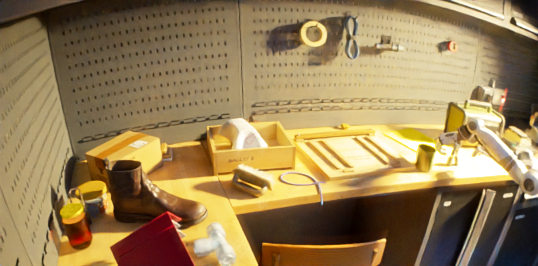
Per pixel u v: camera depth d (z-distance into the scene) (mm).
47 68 1138
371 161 1376
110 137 1496
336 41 1382
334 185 1282
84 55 1236
